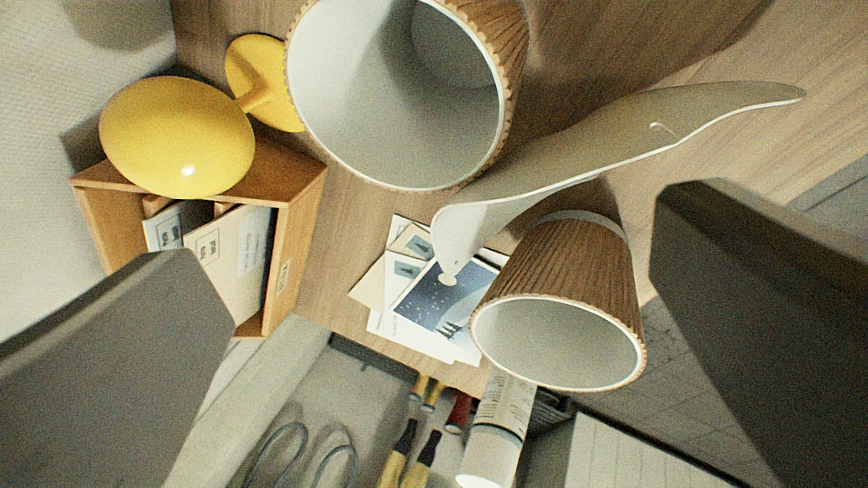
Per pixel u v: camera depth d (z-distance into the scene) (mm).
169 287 70
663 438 2059
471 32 171
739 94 181
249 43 329
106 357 57
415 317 497
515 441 406
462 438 2208
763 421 51
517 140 318
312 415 2081
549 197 342
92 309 59
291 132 382
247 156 287
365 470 1993
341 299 538
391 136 259
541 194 289
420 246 421
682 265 64
